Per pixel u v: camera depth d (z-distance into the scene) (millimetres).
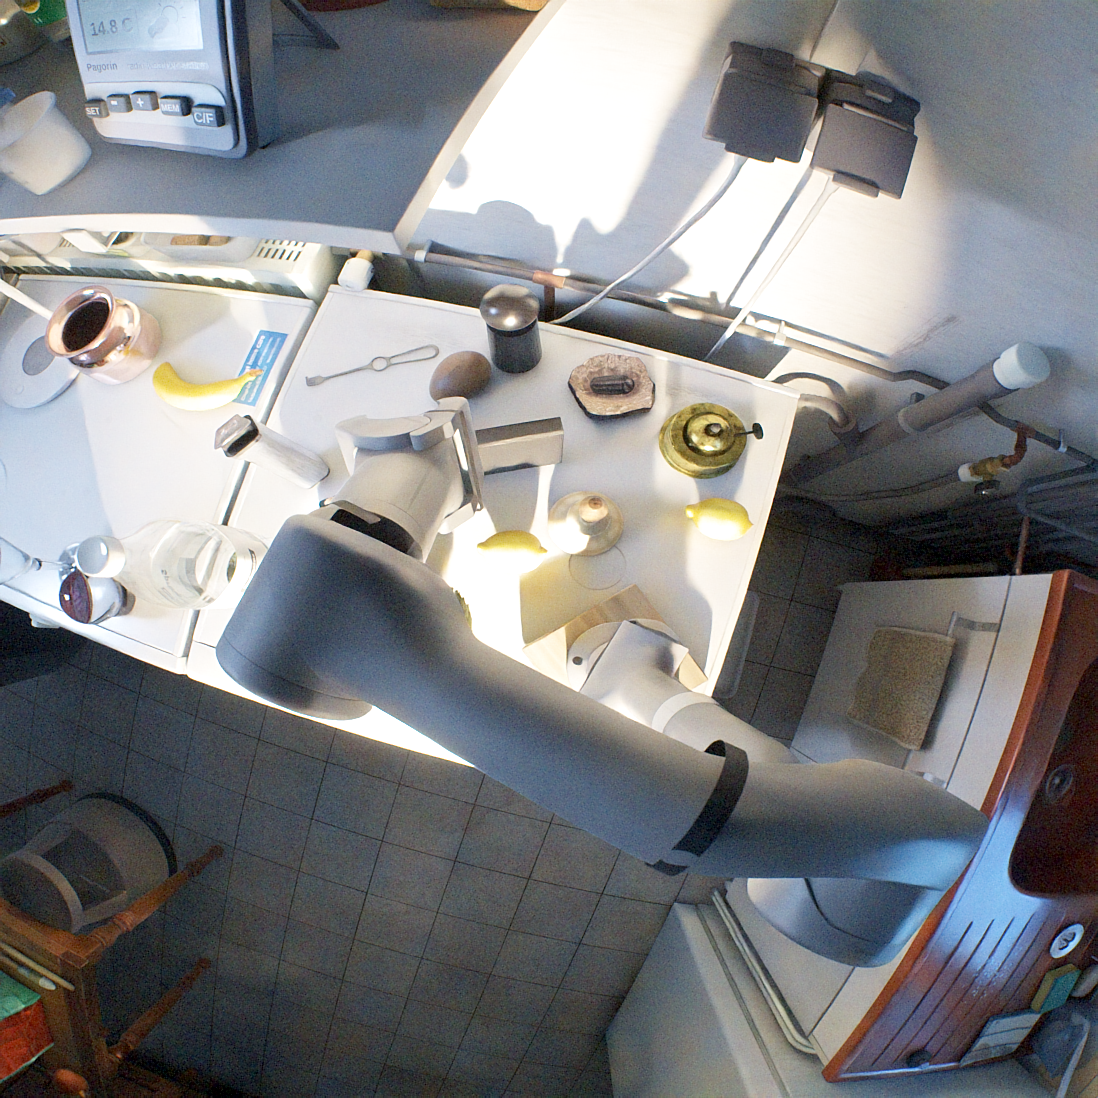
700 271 603
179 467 669
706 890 1459
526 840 1468
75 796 1463
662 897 1458
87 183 204
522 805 1475
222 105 162
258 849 1460
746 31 263
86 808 1340
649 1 255
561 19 287
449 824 1470
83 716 1480
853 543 1521
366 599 185
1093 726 845
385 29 209
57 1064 686
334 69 207
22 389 659
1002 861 658
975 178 325
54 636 1359
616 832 151
